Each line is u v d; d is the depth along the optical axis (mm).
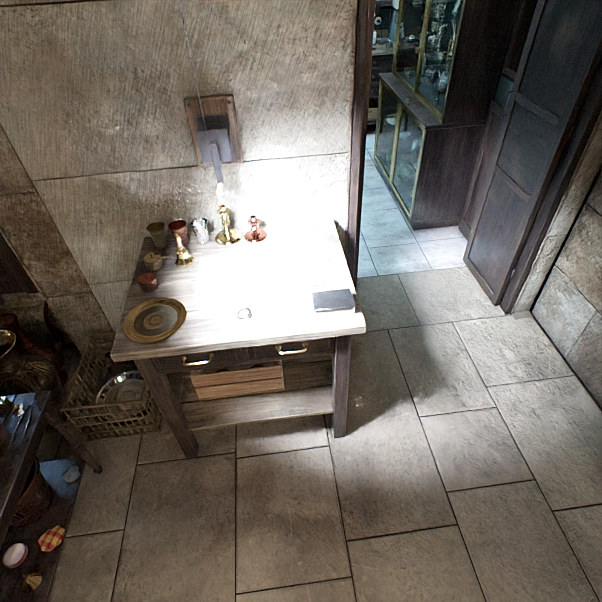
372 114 4573
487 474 1847
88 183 1658
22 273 2057
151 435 2050
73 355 2450
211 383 1825
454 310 2601
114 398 2138
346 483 1842
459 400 2128
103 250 1882
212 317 1448
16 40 1309
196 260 1693
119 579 1605
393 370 2282
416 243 3135
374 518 1732
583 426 1997
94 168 1624
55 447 2022
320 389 1933
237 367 2034
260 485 1850
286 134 1619
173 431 1781
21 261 1871
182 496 1827
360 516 1740
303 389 1937
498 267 2512
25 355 2086
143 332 1405
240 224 1875
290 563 1623
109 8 1282
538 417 2041
